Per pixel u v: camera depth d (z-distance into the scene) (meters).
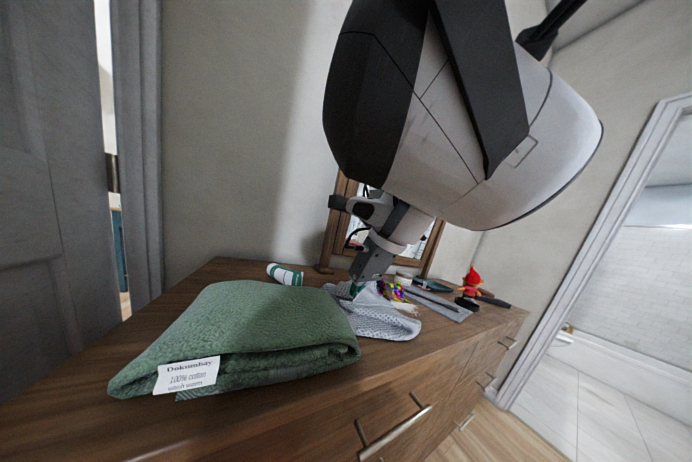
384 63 0.060
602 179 0.796
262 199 0.475
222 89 0.363
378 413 0.232
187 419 0.100
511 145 0.071
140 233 0.365
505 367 1.063
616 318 1.958
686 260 1.621
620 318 1.933
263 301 0.196
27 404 0.087
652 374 1.424
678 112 0.630
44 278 0.242
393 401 0.245
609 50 0.799
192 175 0.385
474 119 0.066
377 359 0.199
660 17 0.678
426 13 0.055
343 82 0.070
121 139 0.311
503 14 0.051
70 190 0.255
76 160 0.258
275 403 0.123
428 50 0.059
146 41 0.284
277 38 0.378
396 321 0.270
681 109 0.629
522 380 0.976
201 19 0.315
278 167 0.468
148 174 0.339
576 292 0.833
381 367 0.187
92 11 0.248
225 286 0.206
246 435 0.110
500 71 0.058
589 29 0.850
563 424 1.032
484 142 0.070
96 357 0.121
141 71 0.296
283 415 0.122
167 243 0.401
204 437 0.096
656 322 1.730
